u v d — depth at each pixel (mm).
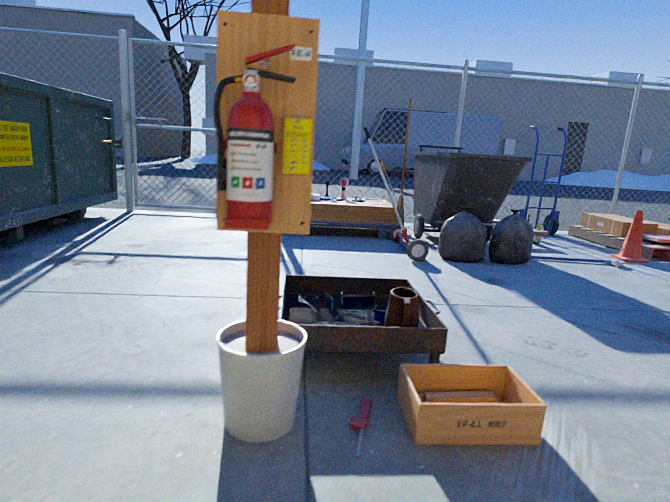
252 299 1163
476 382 1460
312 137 1065
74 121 3742
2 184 2865
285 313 1802
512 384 1414
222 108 1033
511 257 3430
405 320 1540
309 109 1049
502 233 3411
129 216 4529
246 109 941
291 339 1285
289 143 1050
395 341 1504
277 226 1108
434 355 1546
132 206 4818
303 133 1047
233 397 1171
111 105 4350
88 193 4048
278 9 1008
